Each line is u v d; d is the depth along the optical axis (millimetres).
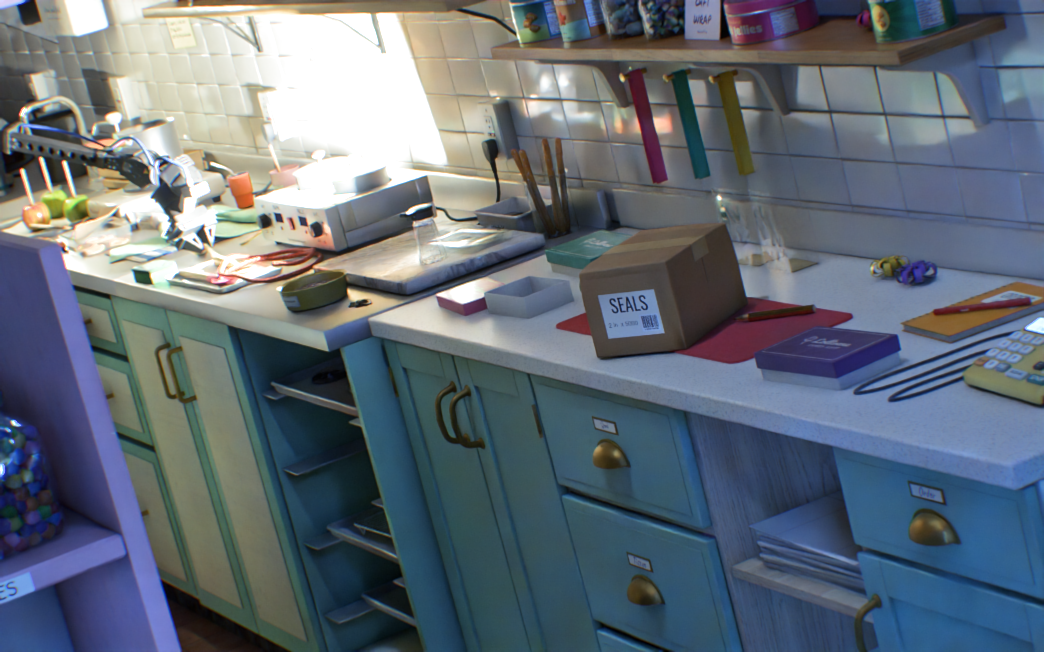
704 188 4826
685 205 4882
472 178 5605
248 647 6179
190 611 6551
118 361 6158
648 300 4116
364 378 4945
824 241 4503
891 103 4214
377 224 5570
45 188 7611
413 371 4861
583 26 4729
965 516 3384
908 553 3538
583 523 4406
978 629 3461
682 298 4114
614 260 4174
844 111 4343
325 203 5580
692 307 4137
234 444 5598
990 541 3352
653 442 4085
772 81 4464
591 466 4307
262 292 5386
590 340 4335
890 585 3606
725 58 4225
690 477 4021
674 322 4106
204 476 5858
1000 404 3468
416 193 5604
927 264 4155
